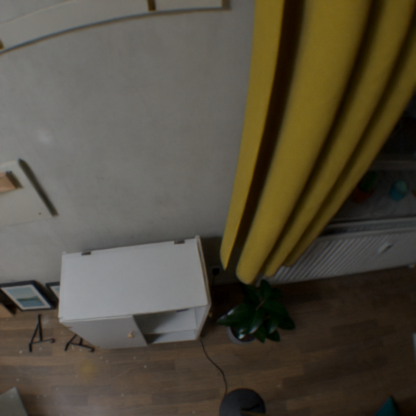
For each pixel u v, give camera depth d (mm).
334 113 360
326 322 1521
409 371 1226
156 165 876
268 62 381
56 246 1318
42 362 1782
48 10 426
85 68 574
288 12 337
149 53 542
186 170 896
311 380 1400
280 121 529
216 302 1738
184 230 1226
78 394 1649
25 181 887
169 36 503
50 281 1685
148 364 1654
